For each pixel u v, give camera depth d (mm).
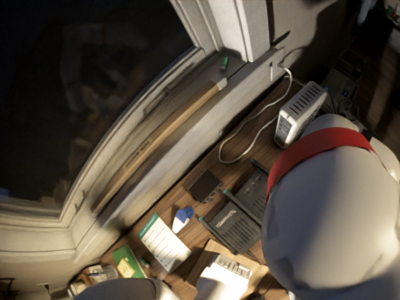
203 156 555
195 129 337
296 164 69
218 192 438
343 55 703
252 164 455
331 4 323
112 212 343
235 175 462
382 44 899
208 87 317
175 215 487
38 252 221
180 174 534
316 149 59
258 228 366
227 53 366
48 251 261
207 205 464
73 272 489
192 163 536
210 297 230
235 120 523
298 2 251
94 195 386
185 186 505
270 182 86
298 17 304
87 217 377
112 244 571
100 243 483
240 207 385
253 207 388
